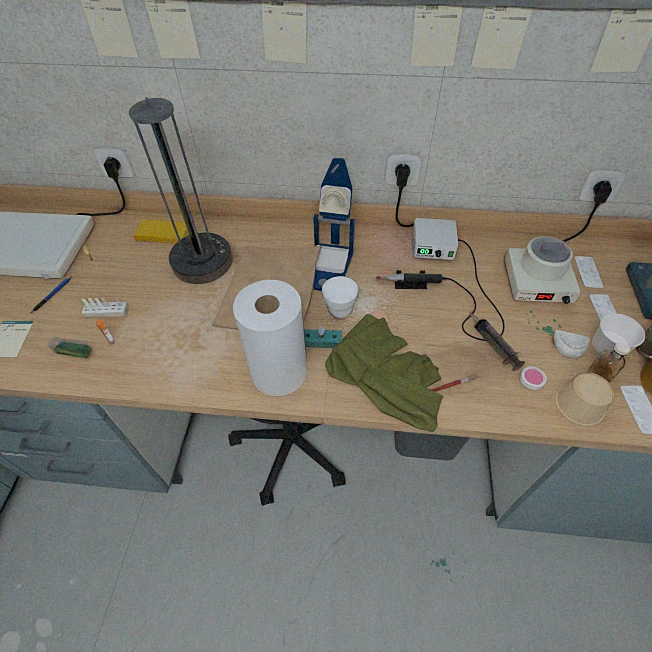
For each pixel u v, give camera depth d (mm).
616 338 1069
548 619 1425
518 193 1225
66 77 1105
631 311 1125
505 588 1478
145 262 1252
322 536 1579
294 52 1003
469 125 1095
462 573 1505
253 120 1141
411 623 1425
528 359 1046
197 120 1157
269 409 981
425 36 953
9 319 1139
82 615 1451
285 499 1656
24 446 1348
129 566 1533
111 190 1347
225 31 989
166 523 1613
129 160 1271
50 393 1013
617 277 1193
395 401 956
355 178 1241
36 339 1101
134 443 1302
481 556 1535
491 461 1595
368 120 1111
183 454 1763
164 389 1014
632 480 1093
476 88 1027
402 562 1527
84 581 1508
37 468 1503
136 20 990
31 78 1116
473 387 1005
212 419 1849
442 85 1030
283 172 1250
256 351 873
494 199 1248
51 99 1153
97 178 1330
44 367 1053
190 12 967
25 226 1291
